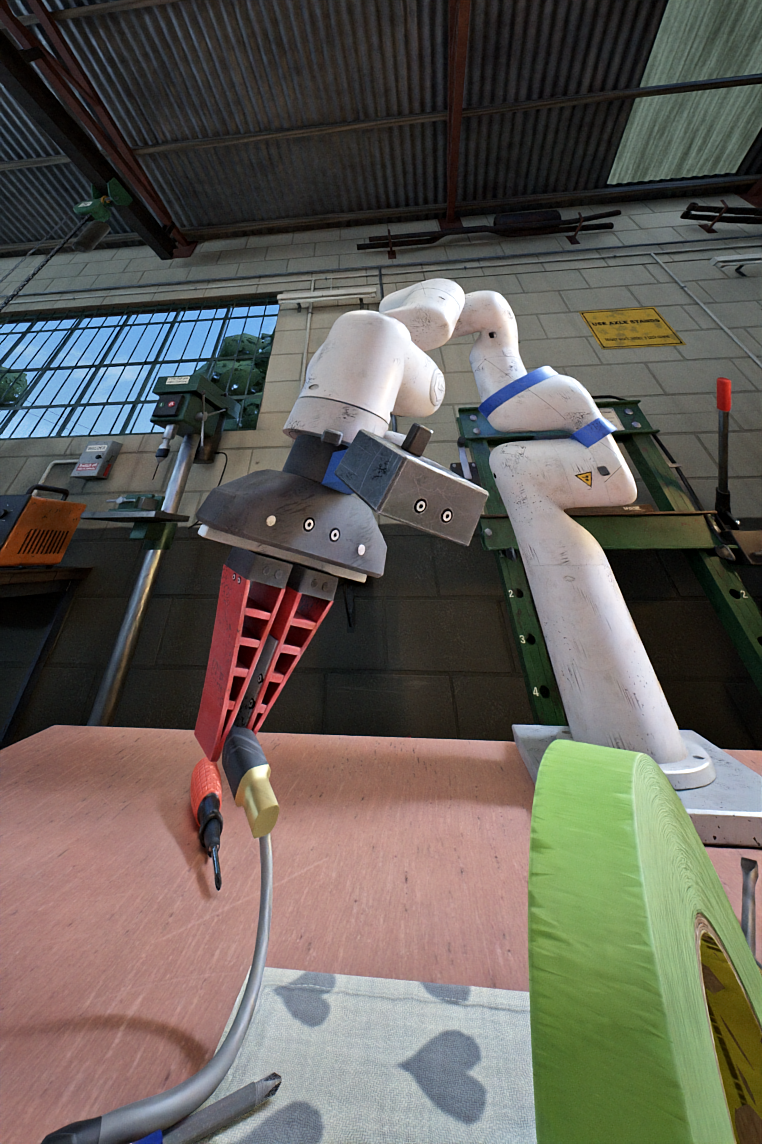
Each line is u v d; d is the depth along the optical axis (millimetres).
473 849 265
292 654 201
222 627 199
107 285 2993
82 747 410
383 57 2323
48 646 1360
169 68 2379
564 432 1372
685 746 339
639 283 2340
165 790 334
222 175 2894
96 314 2871
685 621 1231
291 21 2200
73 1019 169
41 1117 140
